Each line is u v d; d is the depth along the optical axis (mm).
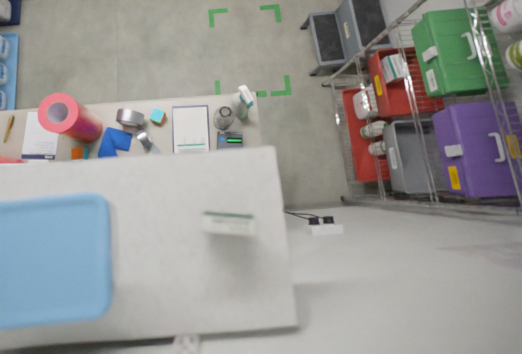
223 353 343
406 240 844
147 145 1267
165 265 382
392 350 323
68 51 2317
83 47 2322
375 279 548
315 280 567
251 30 2332
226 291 375
